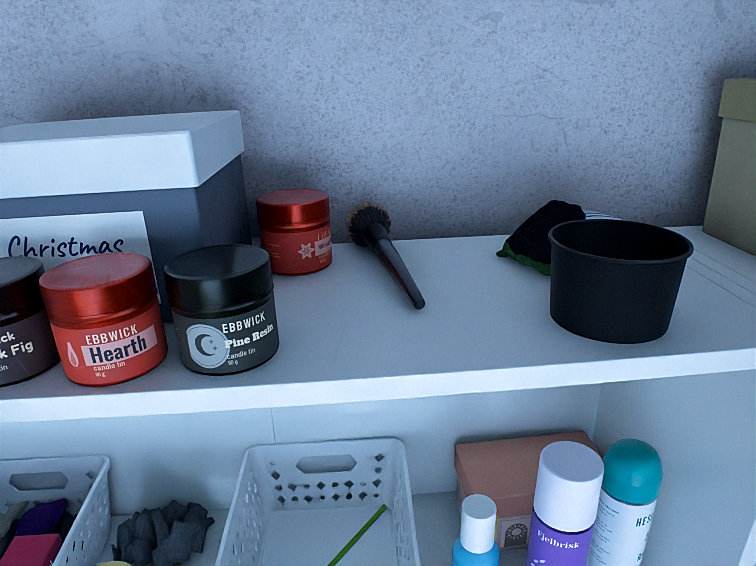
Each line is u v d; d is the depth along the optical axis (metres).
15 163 0.331
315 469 0.643
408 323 0.373
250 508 0.584
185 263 0.316
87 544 0.548
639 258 0.386
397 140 0.538
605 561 0.498
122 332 0.301
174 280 0.296
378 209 0.514
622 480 0.461
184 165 0.336
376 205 0.509
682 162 0.571
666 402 0.500
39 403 0.299
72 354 0.299
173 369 0.324
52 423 0.590
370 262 0.486
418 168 0.550
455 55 0.512
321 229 0.457
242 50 0.494
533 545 0.442
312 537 0.608
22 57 0.479
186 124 0.367
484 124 0.539
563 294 0.351
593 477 0.398
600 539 0.496
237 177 0.462
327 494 0.641
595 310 0.335
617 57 0.525
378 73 0.512
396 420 0.626
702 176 0.579
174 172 0.338
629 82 0.535
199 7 0.477
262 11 0.483
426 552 0.589
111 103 0.501
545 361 0.322
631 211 0.588
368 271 0.466
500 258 0.487
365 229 0.492
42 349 0.318
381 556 0.582
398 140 0.538
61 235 0.354
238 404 0.310
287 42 0.495
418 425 0.632
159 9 0.475
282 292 0.428
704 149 0.568
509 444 0.625
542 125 0.544
